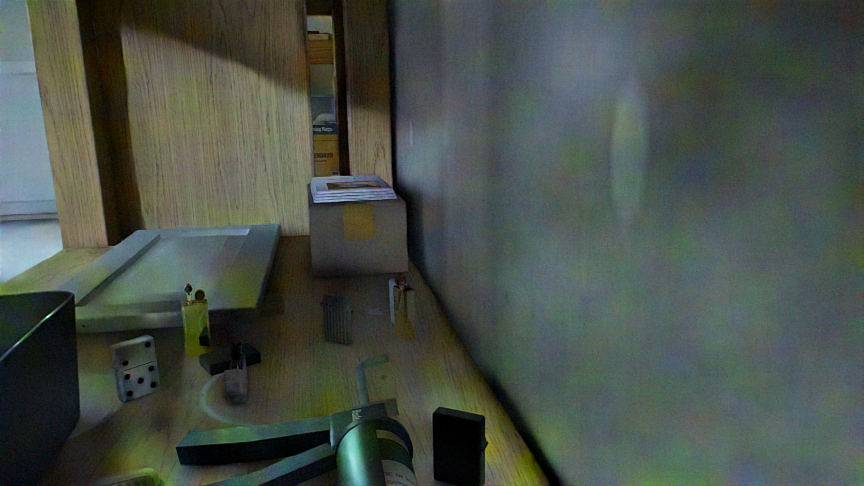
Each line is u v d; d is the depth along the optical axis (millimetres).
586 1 390
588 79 393
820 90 214
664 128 311
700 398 293
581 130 408
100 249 1252
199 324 700
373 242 1019
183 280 885
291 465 445
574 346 440
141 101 1316
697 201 287
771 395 246
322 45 2126
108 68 1291
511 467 484
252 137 1371
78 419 556
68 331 530
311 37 2105
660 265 321
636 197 341
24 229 2565
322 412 575
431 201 971
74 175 1242
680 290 305
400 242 1028
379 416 451
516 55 529
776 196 237
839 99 206
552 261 473
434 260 974
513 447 511
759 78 243
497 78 587
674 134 302
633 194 344
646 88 325
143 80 1308
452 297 849
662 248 319
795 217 228
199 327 701
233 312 759
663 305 321
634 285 350
